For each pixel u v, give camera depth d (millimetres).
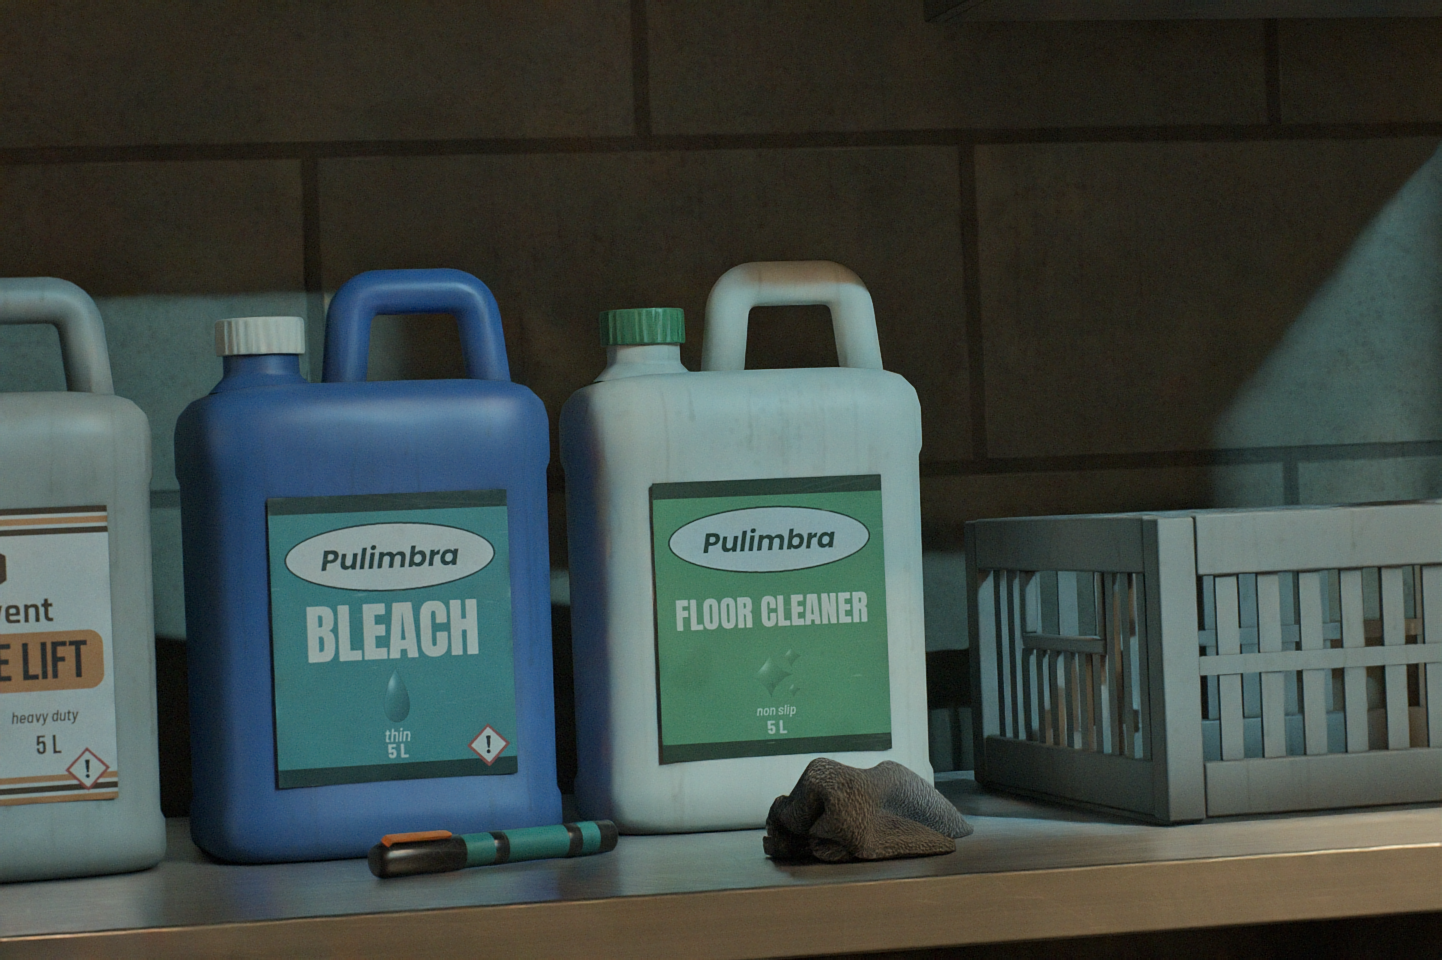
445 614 1754
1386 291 2235
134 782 1716
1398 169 2238
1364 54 2234
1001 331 2181
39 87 2059
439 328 2106
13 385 2053
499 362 1817
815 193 2157
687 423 1798
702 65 2143
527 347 2117
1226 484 2210
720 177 2144
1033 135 2187
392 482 1747
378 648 1743
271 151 2087
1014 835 1723
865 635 1817
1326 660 1754
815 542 1812
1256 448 2215
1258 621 1748
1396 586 1765
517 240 2117
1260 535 1743
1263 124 2219
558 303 2122
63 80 2062
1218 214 2212
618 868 1649
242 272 2082
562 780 2118
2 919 1537
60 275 2059
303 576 1733
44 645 1695
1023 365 2183
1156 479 2200
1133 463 2197
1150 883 1579
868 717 1817
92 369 1757
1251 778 1741
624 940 1528
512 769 1762
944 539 2171
